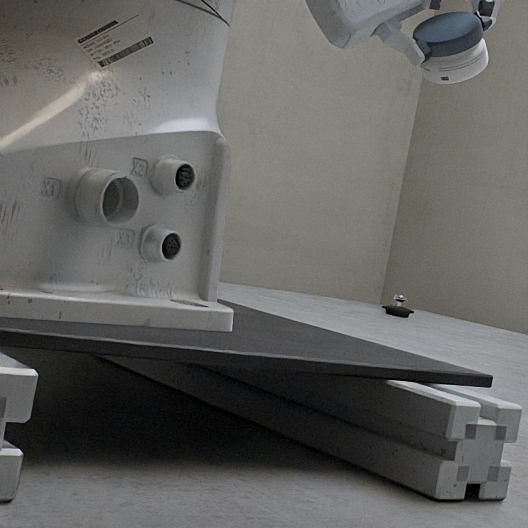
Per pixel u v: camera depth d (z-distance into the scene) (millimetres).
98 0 477
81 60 464
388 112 2228
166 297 490
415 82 2267
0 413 322
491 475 456
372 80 2195
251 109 2022
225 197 512
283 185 2080
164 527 333
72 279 447
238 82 1999
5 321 382
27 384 326
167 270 492
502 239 2034
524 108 2048
